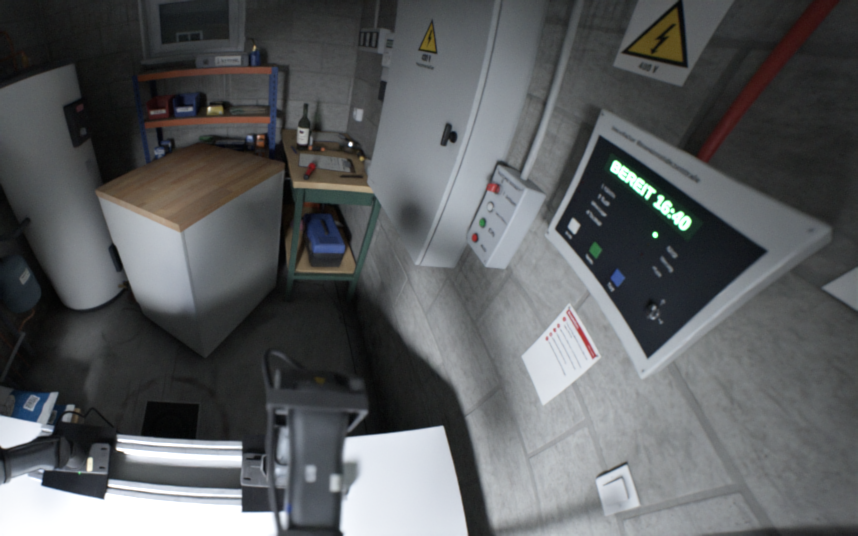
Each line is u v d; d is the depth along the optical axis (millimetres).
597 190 293
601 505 267
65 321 1977
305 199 1571
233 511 616
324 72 1759
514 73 439
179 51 1707
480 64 458
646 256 209
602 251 303
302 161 1607
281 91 1885
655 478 173
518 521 491
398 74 874
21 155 1140
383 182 1154
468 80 522
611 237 279
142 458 693
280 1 1379
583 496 321
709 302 110
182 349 1845
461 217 784
